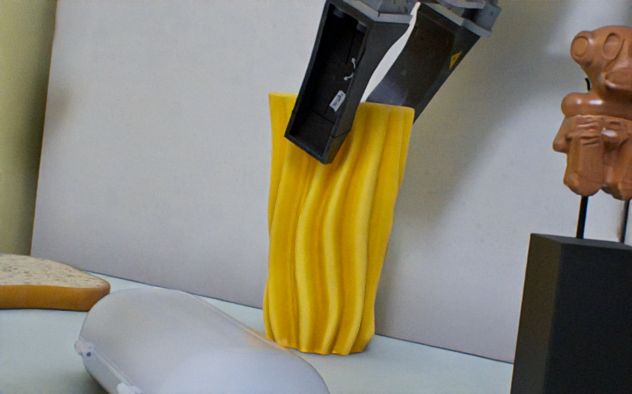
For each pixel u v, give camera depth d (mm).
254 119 793
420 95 664
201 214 814
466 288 712
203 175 814
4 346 554
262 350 406
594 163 488
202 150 814
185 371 393
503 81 702
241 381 386
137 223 843
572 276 484
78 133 872
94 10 866
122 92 851
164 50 832
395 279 737
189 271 819
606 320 488
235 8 802
